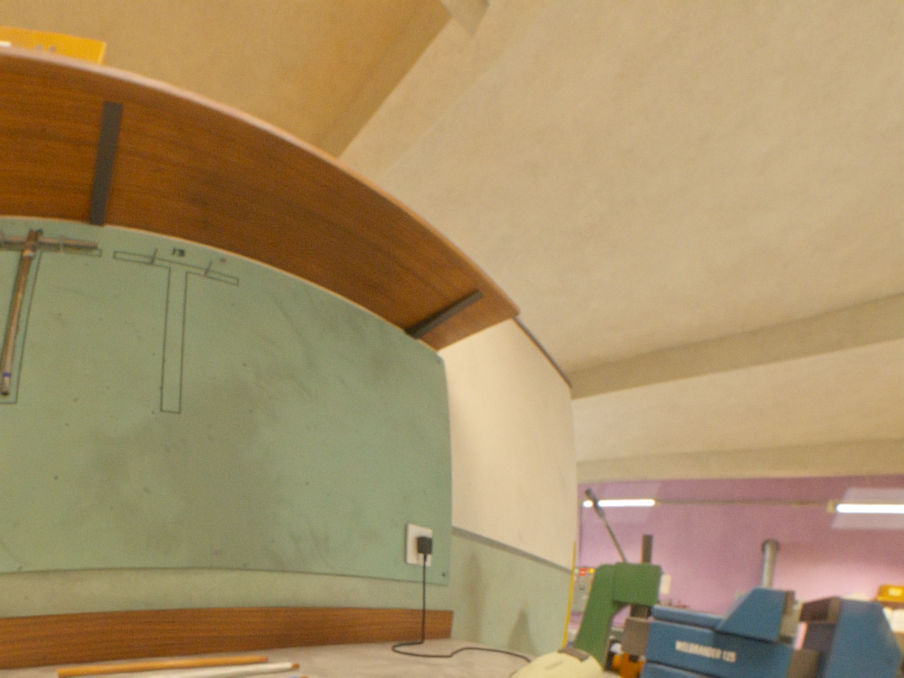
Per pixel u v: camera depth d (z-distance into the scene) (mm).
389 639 685
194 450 468
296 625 589
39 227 275
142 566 481
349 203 274
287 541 559
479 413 717
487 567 838
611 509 3731
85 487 425
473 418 710
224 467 491
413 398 596
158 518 474
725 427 1309
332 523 584
